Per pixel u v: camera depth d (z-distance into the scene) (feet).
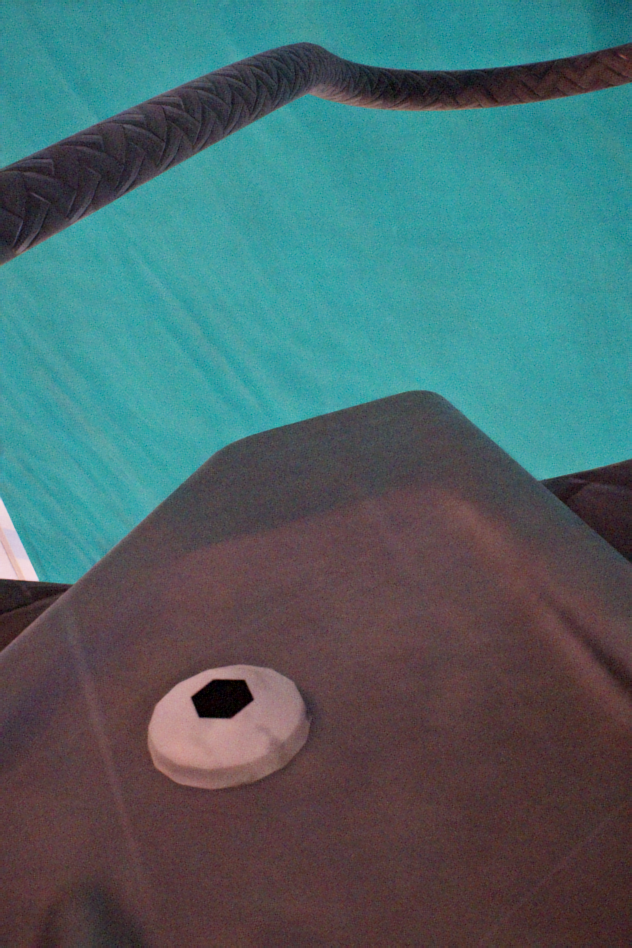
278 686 0.177
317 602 0.197
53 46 1.668
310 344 1.693
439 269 1.510
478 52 1.333
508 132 1.363
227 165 1.609
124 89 1.638
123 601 0.201
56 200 0.550
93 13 1.599
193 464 1.970
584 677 0.176
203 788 0.170
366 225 1.536
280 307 1.688
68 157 0.567
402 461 0.226
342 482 0.223
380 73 1.087
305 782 0.168
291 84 0.789
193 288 1.762
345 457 0.230
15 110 1.773
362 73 1.056
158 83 1.601
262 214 1.619
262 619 0.196
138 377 1.933
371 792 0.165
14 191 0.533
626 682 0.169
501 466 0.218
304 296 1.654
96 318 1.914
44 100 1.730
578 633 0.180
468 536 0.205
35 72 1.712
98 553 2.257
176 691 0.179
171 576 0.207
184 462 1.980
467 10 1.315
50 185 0.549
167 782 0.171
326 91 0.986
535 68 1.178
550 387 1.510
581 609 0.180
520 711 0.173
